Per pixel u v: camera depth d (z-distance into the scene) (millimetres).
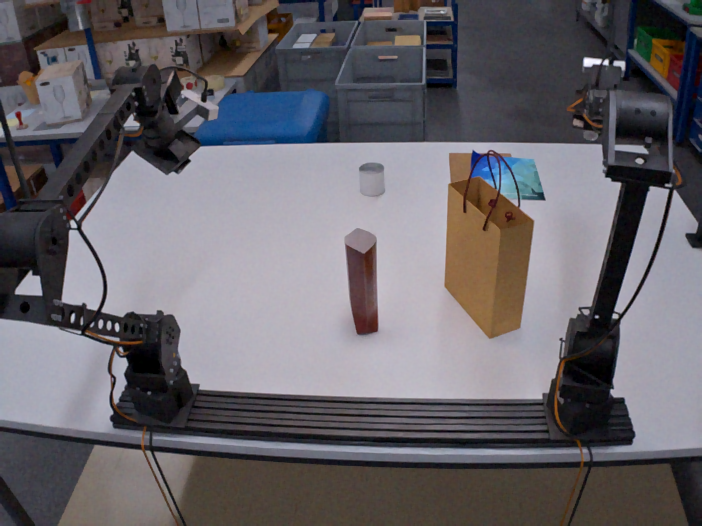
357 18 4896
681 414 1052
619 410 1041
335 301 1410
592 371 1017
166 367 1039
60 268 714
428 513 1643
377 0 6224
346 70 2966
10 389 1205
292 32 3603
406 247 1577
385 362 1236
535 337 1266
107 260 1607
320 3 4842
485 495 1677
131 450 1875
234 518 1659
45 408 1159
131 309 1423
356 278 1238
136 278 1529
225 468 1810
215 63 3198
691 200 3420
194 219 1760
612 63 1210
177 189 1927
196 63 3076
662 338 1228
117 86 953
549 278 1432
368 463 1084
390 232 1641
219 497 1721
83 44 2969
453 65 5022
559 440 997
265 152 2117
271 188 1890
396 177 1903
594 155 1972
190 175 2005
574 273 1442
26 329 1374
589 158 1955
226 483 1763
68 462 2102
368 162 2002
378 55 3145
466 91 5087
